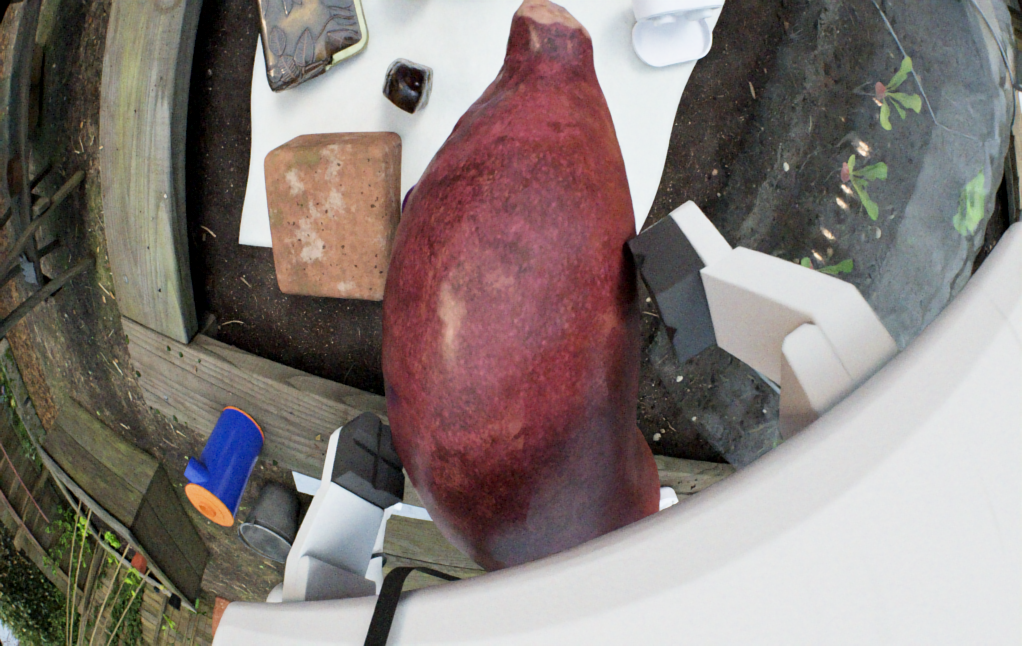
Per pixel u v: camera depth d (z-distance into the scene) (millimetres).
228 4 176
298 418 323
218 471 254
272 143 252
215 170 251
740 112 276
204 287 306
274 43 185
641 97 269
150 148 168
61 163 446
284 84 205
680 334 61
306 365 374
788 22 229
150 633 1904
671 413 466
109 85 121
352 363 380
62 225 561
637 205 319
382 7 213
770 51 243
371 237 245
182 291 244
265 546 1280
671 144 294
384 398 347
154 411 1104
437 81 251
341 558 78
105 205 173
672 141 292
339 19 201
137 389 1022
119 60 115
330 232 239
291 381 310
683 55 247
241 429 299
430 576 1283
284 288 256
